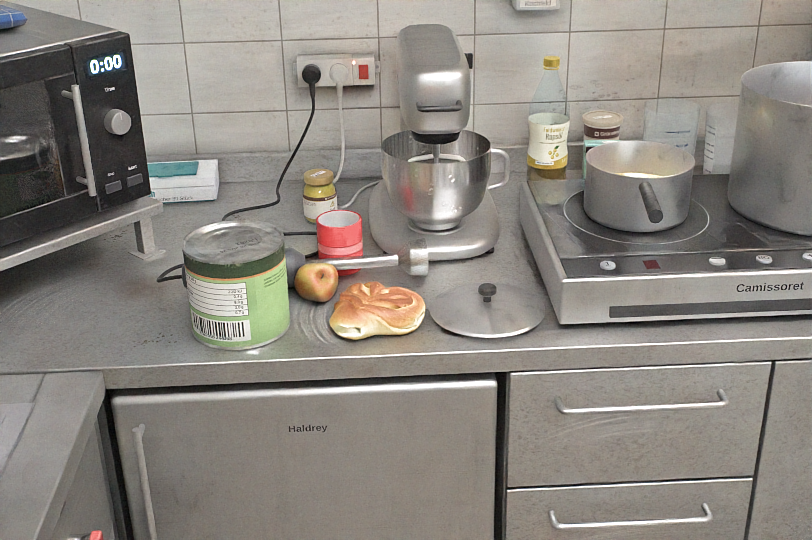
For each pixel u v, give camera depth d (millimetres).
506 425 1683
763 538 1794
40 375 1551
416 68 1770
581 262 1653
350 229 1797
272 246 1593
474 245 1873
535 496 1725
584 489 1725
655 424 1675
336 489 1686
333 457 1658
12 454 1375
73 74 1701
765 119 1696
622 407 1610
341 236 1796
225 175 2244
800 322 1660
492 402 1631
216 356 1593
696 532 1779
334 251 1809
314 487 1682
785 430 1695
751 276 1619
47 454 1374
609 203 1742
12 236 1701
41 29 1780
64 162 1734
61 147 1722
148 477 1654
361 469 1672
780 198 1717
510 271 1840
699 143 2275
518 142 2273
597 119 2130
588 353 1608
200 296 1581
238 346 1603
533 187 1934
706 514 1730
